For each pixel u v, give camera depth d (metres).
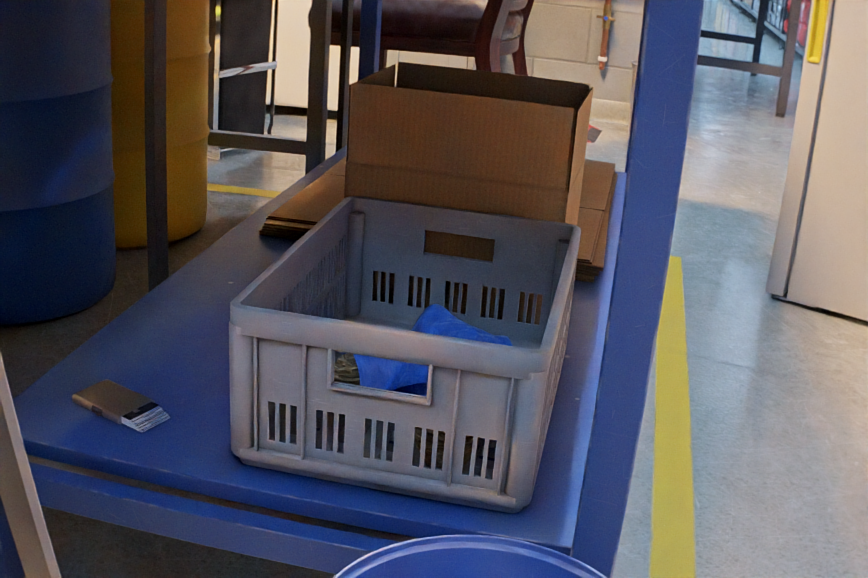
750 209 2.755
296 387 0.940
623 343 0.769
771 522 1.294
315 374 0.930
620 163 3.136
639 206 0.728
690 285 2.134
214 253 1.549
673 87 0.690
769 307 2.045
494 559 0.776
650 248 0.737
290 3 3.289
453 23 2.385
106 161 1.762
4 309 1.682
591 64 3.702
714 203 2.781
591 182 1.977
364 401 0.929
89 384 1.121
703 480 1.389
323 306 1.210
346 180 1.337
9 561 1.031
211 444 1.021
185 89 2.050
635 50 3.644
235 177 2.689
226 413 1.084
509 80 1.447
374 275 1.376
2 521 1.010
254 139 2.393
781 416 1.585
